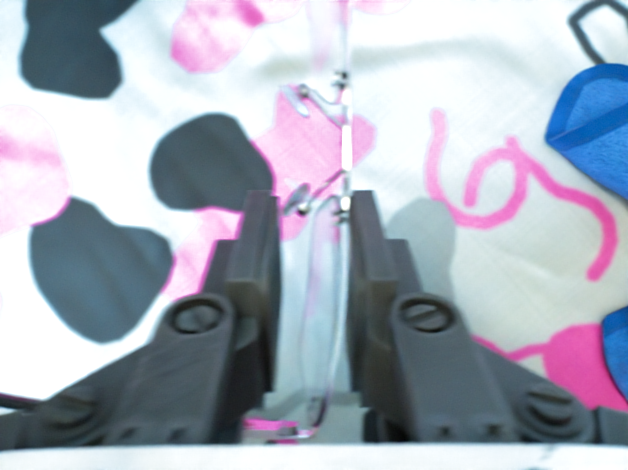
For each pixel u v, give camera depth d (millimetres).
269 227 102
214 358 71
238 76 197
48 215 194
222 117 196
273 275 99
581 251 186
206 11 201
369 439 181
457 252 187
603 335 178
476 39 196
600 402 180
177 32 200
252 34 199
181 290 189
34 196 195
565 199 188
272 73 197
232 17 200
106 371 76
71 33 202
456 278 186
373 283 84
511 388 73
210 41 199
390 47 196
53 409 67
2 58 202
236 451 50
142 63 199
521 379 75
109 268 191
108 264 191
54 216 194
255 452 50
